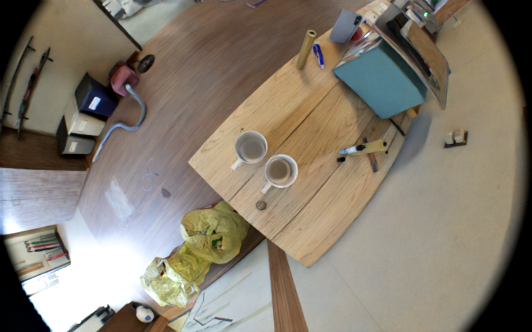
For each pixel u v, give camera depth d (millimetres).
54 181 703
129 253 1159
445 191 204
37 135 533
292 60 488
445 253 125
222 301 725
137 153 1229
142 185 1210
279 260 656
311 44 356
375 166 444
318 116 474
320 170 464
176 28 1324
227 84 1267
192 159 465
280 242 449
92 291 1071
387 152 463
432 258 146
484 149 119
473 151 154
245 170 463
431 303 82
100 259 1137
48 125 667
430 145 329
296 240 450
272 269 630
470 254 71
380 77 335
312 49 484
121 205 1194
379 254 278
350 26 396
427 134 365
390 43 215
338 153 467
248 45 1296
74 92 844
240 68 1278
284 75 483
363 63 344
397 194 364
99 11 523
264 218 454
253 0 1350
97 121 1117
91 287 1079
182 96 1262
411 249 207
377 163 441
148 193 1205
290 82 482
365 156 467
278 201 458
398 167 435
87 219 1173
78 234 1151
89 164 1219
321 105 477
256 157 461
